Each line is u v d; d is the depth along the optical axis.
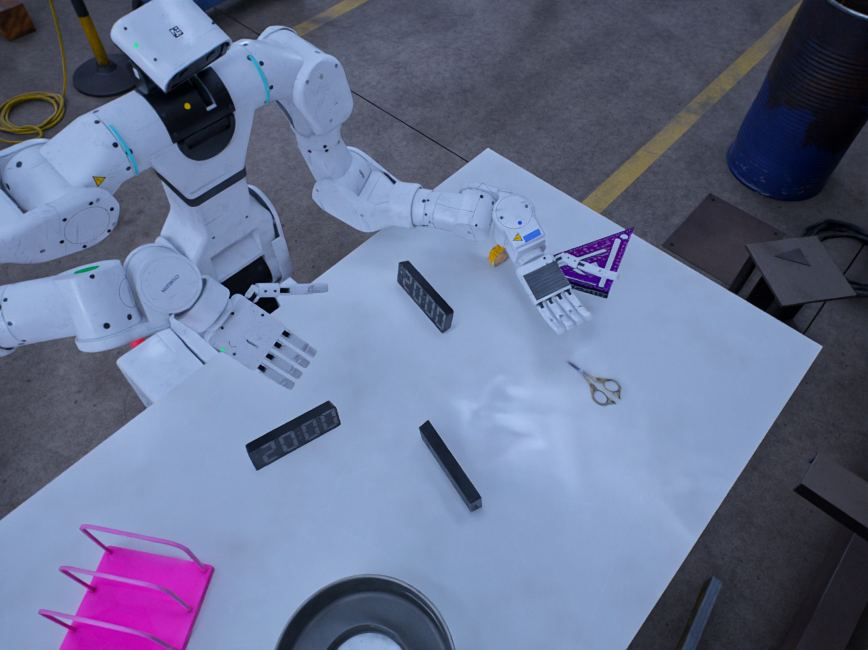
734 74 3.236
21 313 0.772
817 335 2.345
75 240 0.941
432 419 1.197
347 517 1.088
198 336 1.780
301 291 0.959
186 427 1.171
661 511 1.113
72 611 0.992
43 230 0.885
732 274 2.489
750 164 2.715
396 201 1.321
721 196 2.737
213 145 1.027
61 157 0.914
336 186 1.296
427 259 1.415
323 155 1.267
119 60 3.064
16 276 2.369
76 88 2.988
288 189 2.671
